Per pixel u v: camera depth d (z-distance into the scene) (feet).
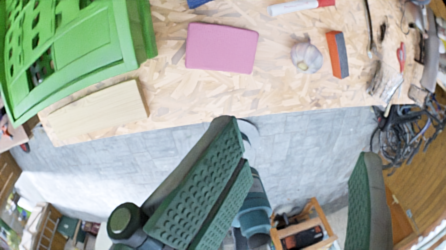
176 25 0.600
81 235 7.626
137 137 4.569
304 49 0.578
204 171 0.210
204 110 0.874
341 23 0.601
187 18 0.587
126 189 6.010
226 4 0.564
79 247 7.118
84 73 0.410
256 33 0.580
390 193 5.760
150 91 0.770
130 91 0.696
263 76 0.793
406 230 3.313
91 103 0.687
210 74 0.762
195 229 0.204
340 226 7.909
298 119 4.852
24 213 9.240
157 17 0.561
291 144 5.461
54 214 7.055
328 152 6.094
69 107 0.666
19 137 0.885
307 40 0.664
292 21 0.620
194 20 0.597
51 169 4.953
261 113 0.924
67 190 5.965
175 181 0.186
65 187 5.807
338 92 0.883
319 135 5.400
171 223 0.167
